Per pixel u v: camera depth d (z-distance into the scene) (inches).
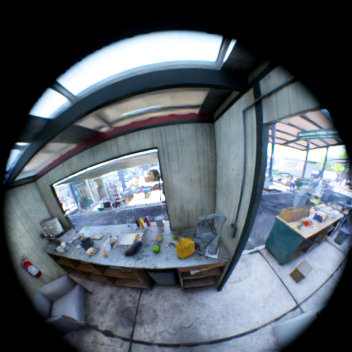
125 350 19.26
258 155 15.90
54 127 11.37
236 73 9.23
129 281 53.88
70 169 36.67
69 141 24.81
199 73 10.03
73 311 21.91
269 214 111.39
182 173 42.22
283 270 44.57
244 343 18.89
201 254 38.47
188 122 32.03
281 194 172.41
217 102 22.68
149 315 37.59
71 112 10.94
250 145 17.51
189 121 31.83
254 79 8.23
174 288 53.09
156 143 35.89
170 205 49.23
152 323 33.58
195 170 41.70
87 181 214.97
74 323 17.14
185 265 34.59
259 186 18.03
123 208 194.63
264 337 17.75
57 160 33.80
